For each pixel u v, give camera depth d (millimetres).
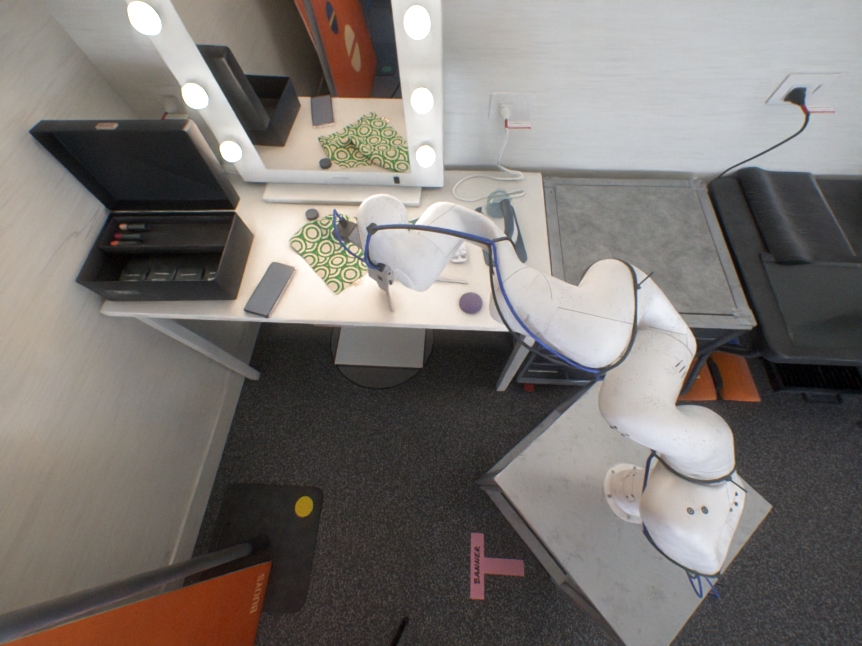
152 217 962
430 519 1378
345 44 745
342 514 1391
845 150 1048
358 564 1321
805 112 865
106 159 876
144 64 926
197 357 1342
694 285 950
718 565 510
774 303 932
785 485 1410
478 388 1595
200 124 1074
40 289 831
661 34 807
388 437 1511
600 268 447
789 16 769
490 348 1676
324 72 798
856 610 1245
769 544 1328
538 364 1294
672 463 492
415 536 1355
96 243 919
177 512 1277
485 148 1096
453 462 1464
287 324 1748
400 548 1340
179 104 1007
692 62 856
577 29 806
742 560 1308
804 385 1516
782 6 755
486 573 1302
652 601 751
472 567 1310
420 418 1543
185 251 937
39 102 818
